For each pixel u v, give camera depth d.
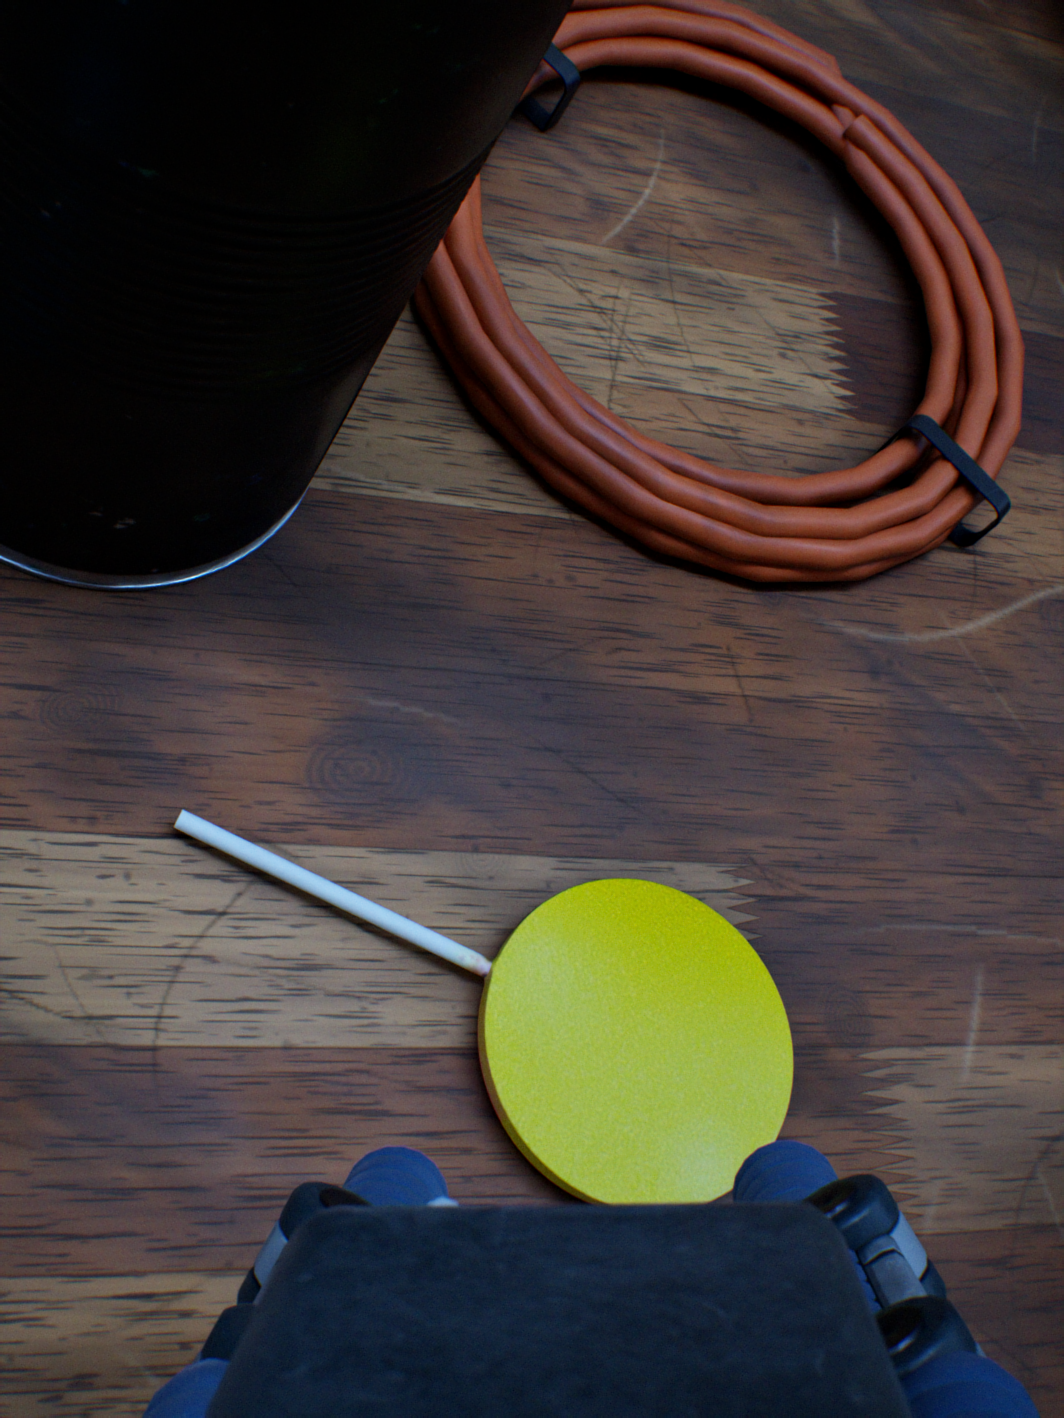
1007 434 0.463
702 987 0.371
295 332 0.294
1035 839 0.433
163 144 0.246
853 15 0.537
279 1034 0.341
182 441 0.315
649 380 0.444
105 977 0.332
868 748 0.424
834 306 0.481
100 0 0.228
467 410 0.418
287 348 0.297
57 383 0.301
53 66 0.241
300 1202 0.219
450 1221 0.097
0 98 0.252
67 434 0.313
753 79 0.488
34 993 0.326
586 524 0.418
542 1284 0.087
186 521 0.344
